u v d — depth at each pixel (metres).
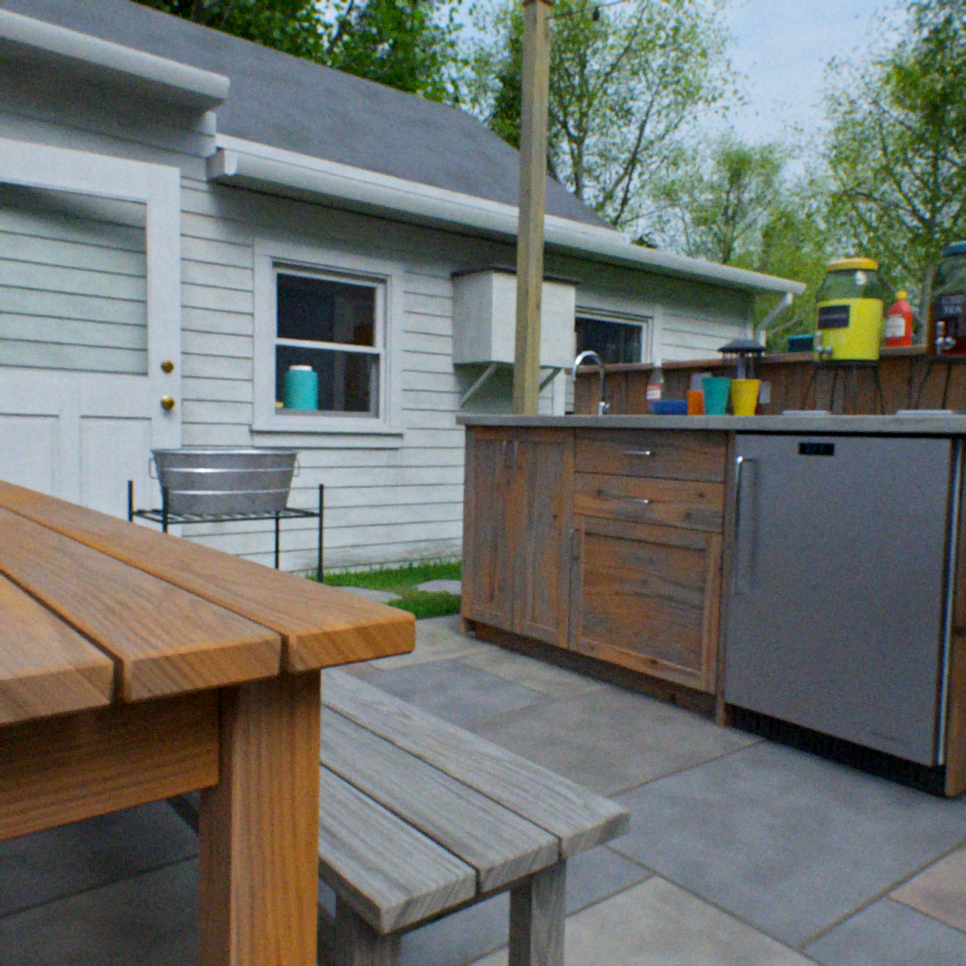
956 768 2.036
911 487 2.043
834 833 1.869
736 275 6.457
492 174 9.877
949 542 2.004
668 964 1.394
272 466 2.892
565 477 2.994
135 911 1.510
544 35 3.844
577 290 5.875
